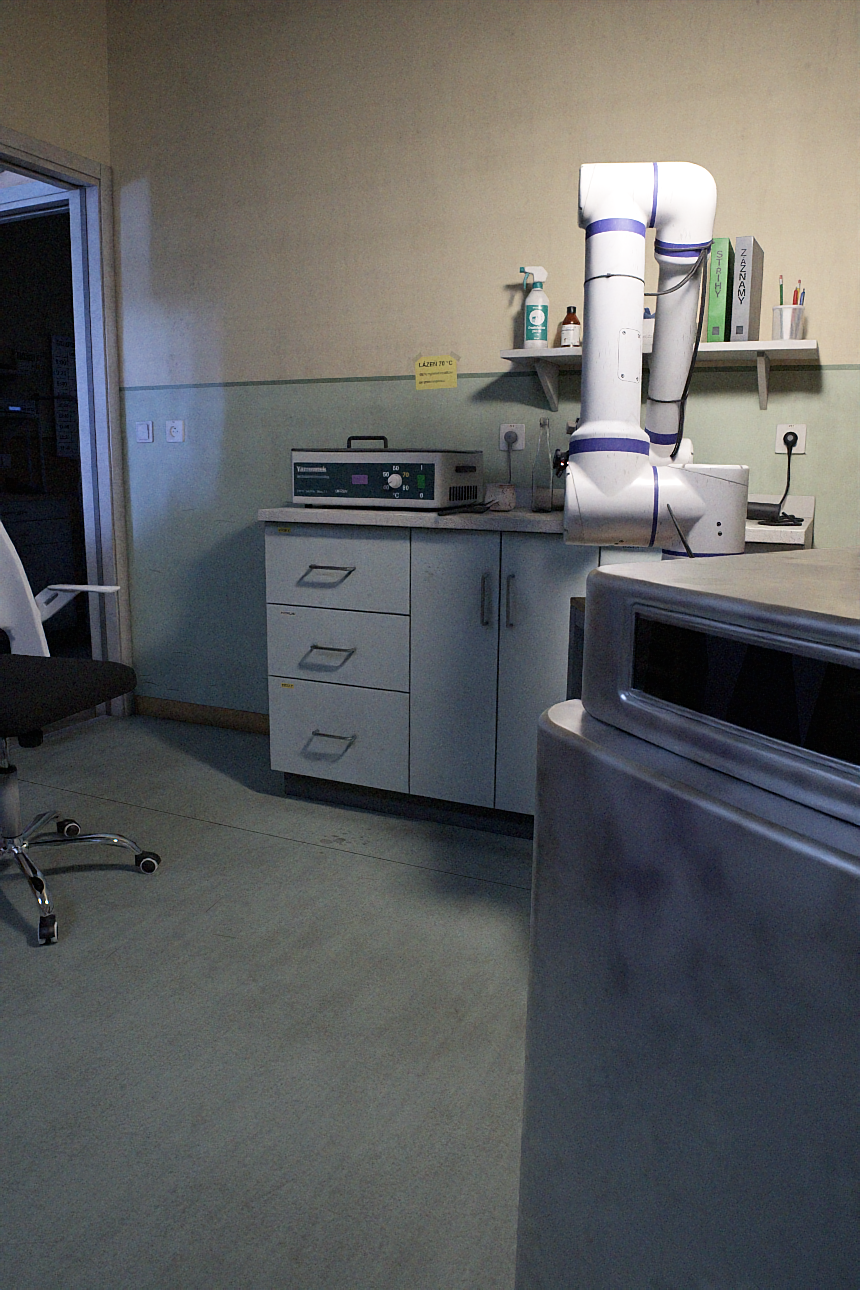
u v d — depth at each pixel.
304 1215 1.235
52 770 3.043
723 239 2.317
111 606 3.608
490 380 2.873
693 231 1.720
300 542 2.593
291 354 3.156
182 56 3.133
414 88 2.807
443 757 2.519
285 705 2.714
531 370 2.812
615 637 0.531
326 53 2.908
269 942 1.969
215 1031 1.650
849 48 2.299
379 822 2.643
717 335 2.366
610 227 1.699
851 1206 0.372
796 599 0.445
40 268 5.228
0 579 2.305
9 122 2.916
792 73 2.366
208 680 3.560
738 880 0.414
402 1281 1.130
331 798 2.787
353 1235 1.202
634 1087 0.494
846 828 0.394
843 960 0.367
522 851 2.453
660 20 2.477
